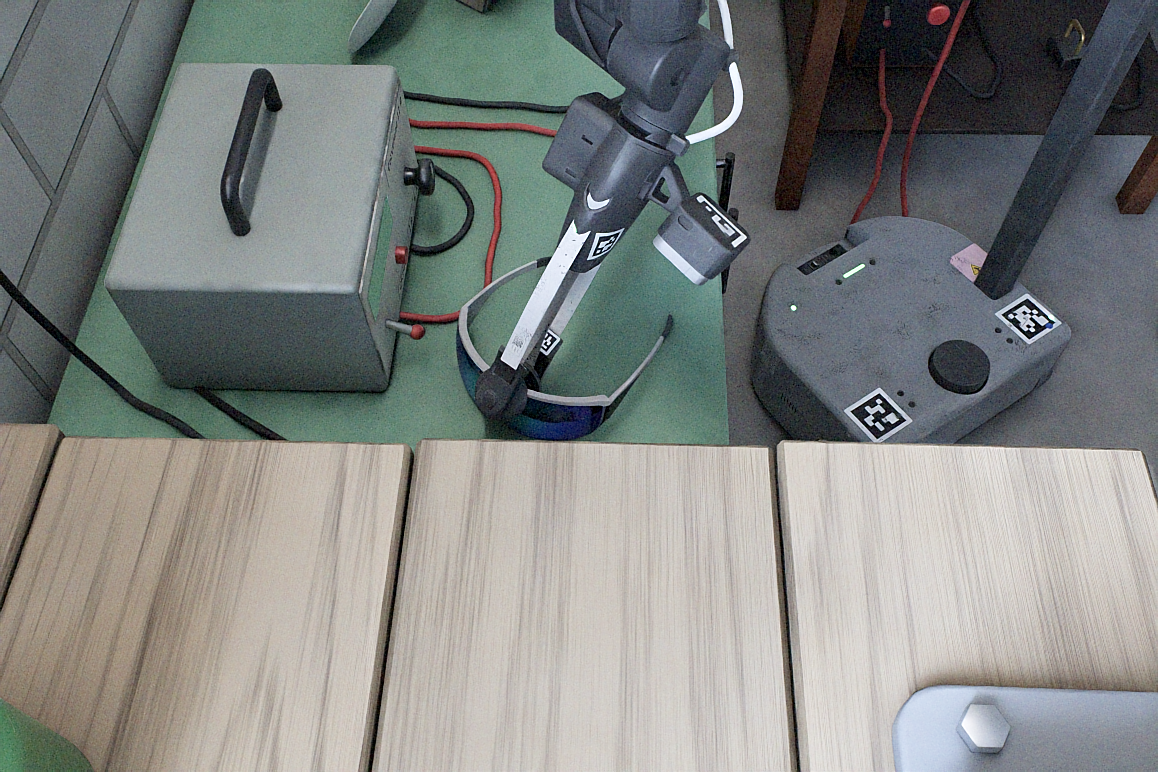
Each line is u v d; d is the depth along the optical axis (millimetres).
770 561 454
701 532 461
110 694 429
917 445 483
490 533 463
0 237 762
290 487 477
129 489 478
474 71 1004
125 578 455
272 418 802
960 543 456
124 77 946
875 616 440
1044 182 1244
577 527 464
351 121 786
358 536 464
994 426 1499
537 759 412
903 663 429
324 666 433
